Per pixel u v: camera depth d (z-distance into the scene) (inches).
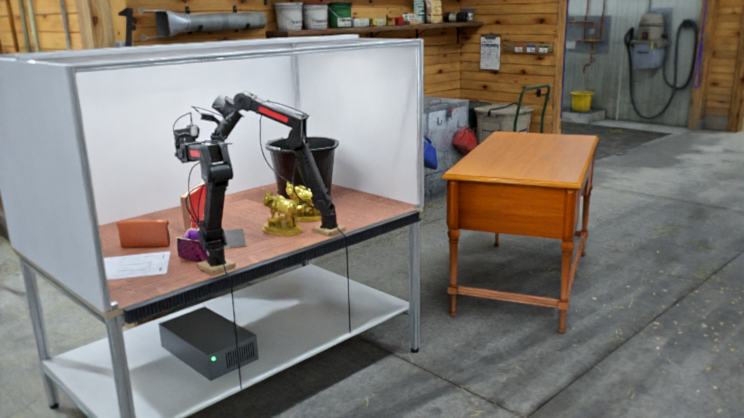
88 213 71.75
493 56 234.38
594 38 353.48
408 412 102.36
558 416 100.37
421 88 106.50
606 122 348.34
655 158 264.91
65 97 68.79
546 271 155.11
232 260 90.26
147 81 108.13
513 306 137.57
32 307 100.17
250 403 105.83
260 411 103.64
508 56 230.81
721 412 100.28
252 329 111.15
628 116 349.41
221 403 106.05
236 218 108.74
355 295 123.34
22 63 76.18
